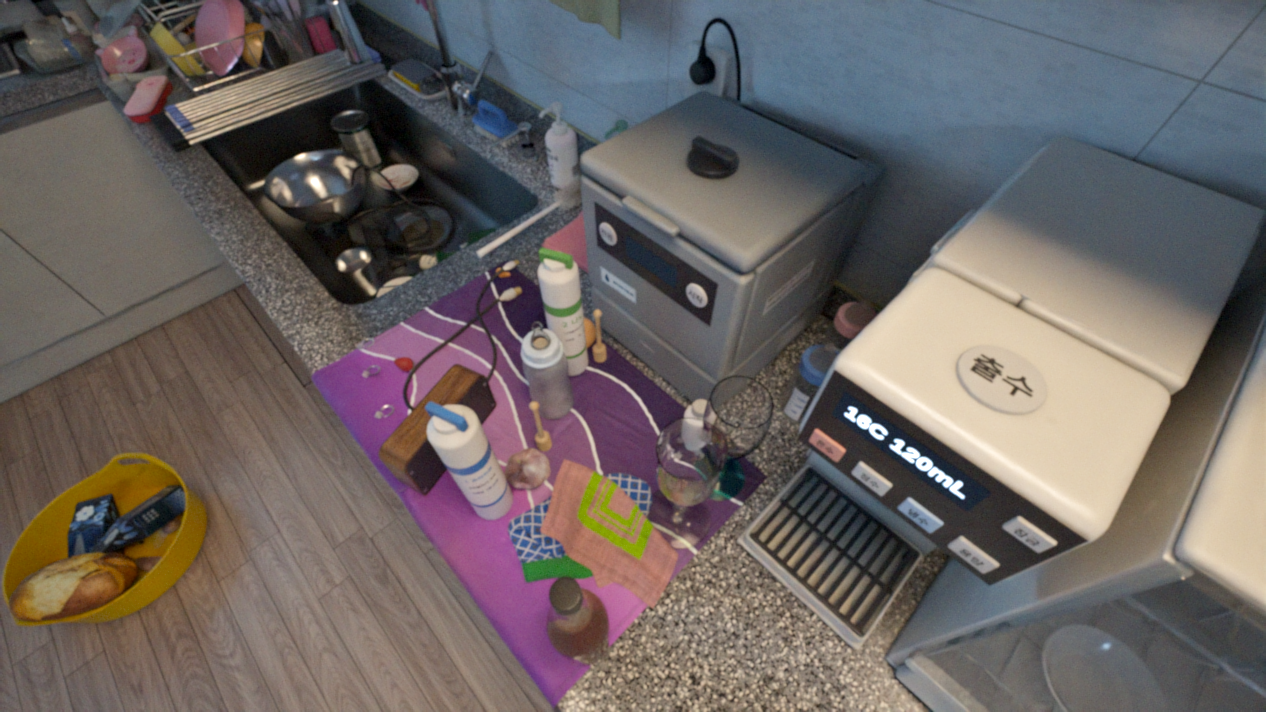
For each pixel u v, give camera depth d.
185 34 1.494
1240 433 0.299
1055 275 0.387
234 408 1.776
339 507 1.568
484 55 1.207
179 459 1.665
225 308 2.049
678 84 0.842
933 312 0.367
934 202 0.653
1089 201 0.438
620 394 0.789
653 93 0.892
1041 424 0.313
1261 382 0.319
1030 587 0.381
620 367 0.819
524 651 0.586
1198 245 0.405
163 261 1.836
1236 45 0.413
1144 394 0.326
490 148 1.071
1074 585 0.329
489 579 0.632
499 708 1.267
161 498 1.463
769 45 0.693
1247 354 0.351
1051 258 0.398
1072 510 0.285
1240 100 0.427
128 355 1.914
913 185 0.660
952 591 0.529
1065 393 0.326
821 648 0.588
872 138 0.664
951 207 0.641
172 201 1.753
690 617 0.608
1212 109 0.441
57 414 1.767
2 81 1.387
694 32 0.765
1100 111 0.493
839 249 0.711
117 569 1.308
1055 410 0.319
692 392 0.748
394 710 1.266
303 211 1.254
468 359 0.831
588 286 0.926
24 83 1.379
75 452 1.682
